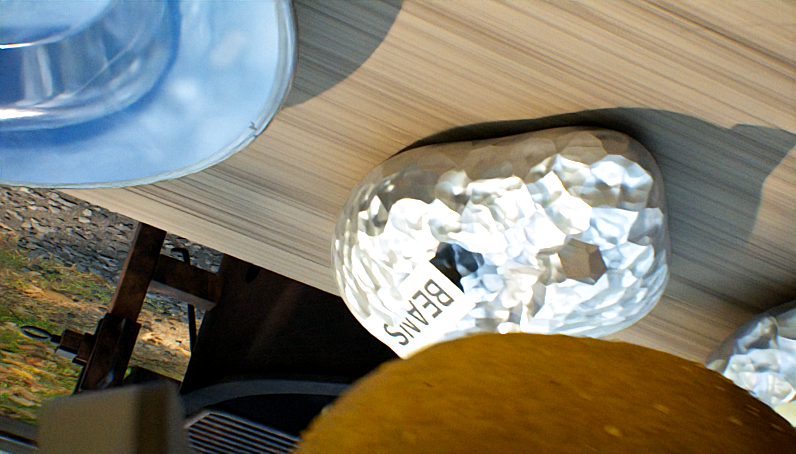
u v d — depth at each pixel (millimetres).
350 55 337
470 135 359
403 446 72
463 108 347
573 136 330
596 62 316
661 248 346
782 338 384
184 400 1900
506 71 328
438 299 351
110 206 455
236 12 292
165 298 2914
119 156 369
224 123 337
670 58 308
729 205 360
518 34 313
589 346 81
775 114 318
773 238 371
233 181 416
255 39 299
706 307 419
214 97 328
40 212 2655
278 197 419
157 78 331
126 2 329
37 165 386
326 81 351
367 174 375
